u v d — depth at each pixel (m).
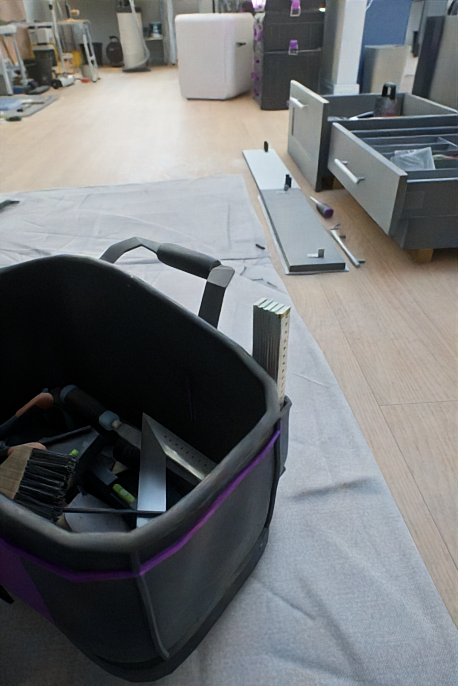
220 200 1.520
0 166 1.980
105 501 0.580
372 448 0.650
